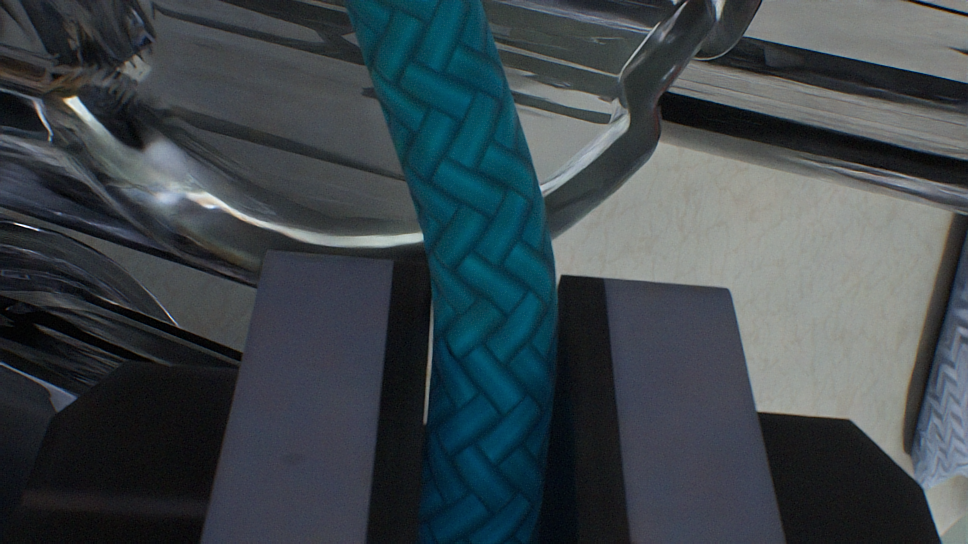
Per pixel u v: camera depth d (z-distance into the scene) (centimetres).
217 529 7.2
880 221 40.5
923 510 8.5
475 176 8.5
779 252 37.9
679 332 8.8
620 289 9.1
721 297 9.1
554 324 8.8
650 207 34.5
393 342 8.5
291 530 7.2
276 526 7.3
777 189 37.4
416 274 9.0
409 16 8.3
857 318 40.7
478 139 8.4
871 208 40.1
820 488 8.6
